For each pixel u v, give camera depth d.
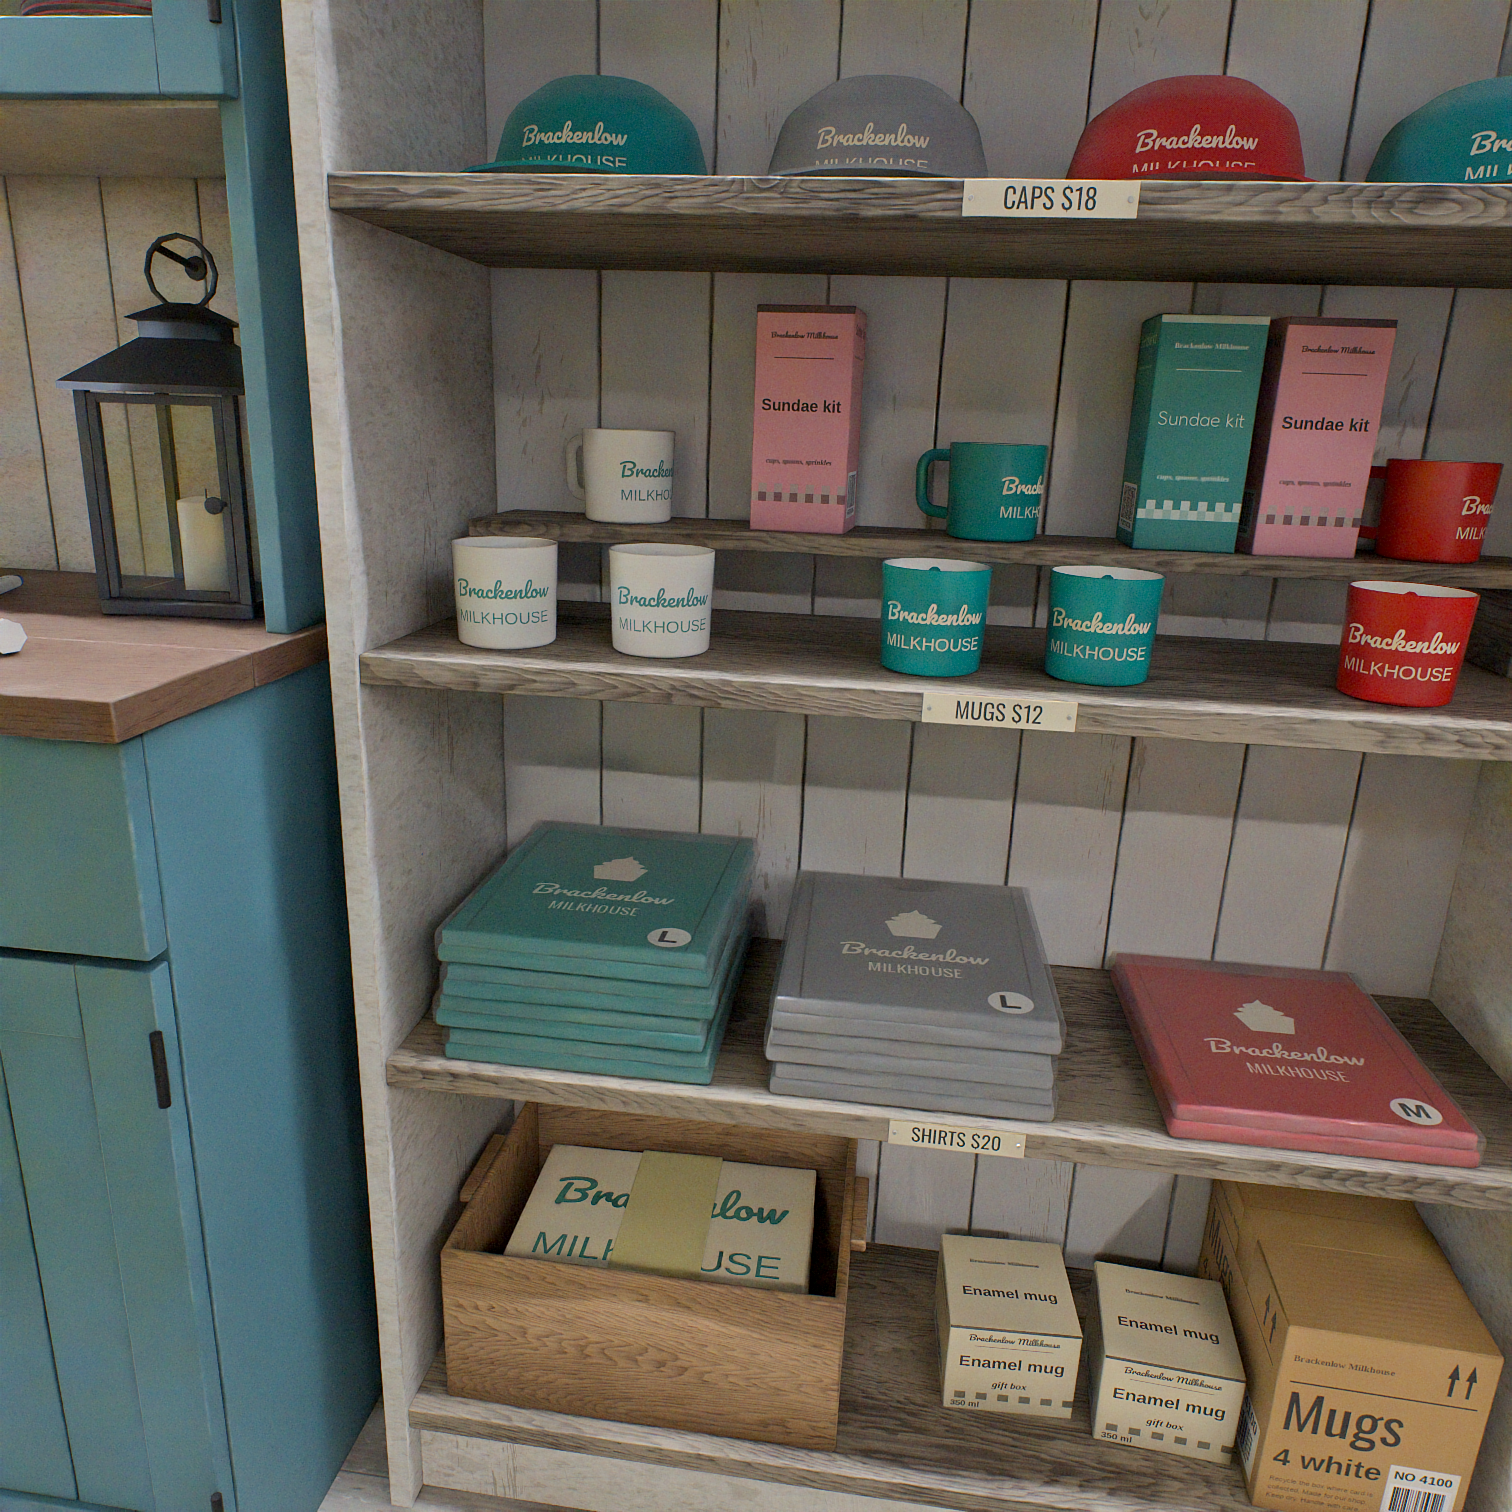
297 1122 1.010
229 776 0.867
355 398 0.840
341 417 0.821
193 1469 0.923
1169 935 1.170
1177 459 0.941
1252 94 0.814
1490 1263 1.008
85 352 1.158
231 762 0.868
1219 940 1.164
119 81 0.811
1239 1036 1.009
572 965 0.939
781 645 0.965
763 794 1.188
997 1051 0.914
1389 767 1.093
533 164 0.797
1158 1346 1.059
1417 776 1.092
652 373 1.084
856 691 0.826
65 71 0.814
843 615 1.124
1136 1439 1.066
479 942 0.949
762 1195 1.200
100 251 1.127
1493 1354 0.934
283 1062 0.978
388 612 0.919
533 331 1.088
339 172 0.775
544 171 0.818
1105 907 1.171
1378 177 0.857
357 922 0.934
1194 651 1.006
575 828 1.192
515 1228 1.139
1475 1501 1.005
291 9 0.746
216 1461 0.921
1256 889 1.144
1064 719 0.809
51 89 0.819
